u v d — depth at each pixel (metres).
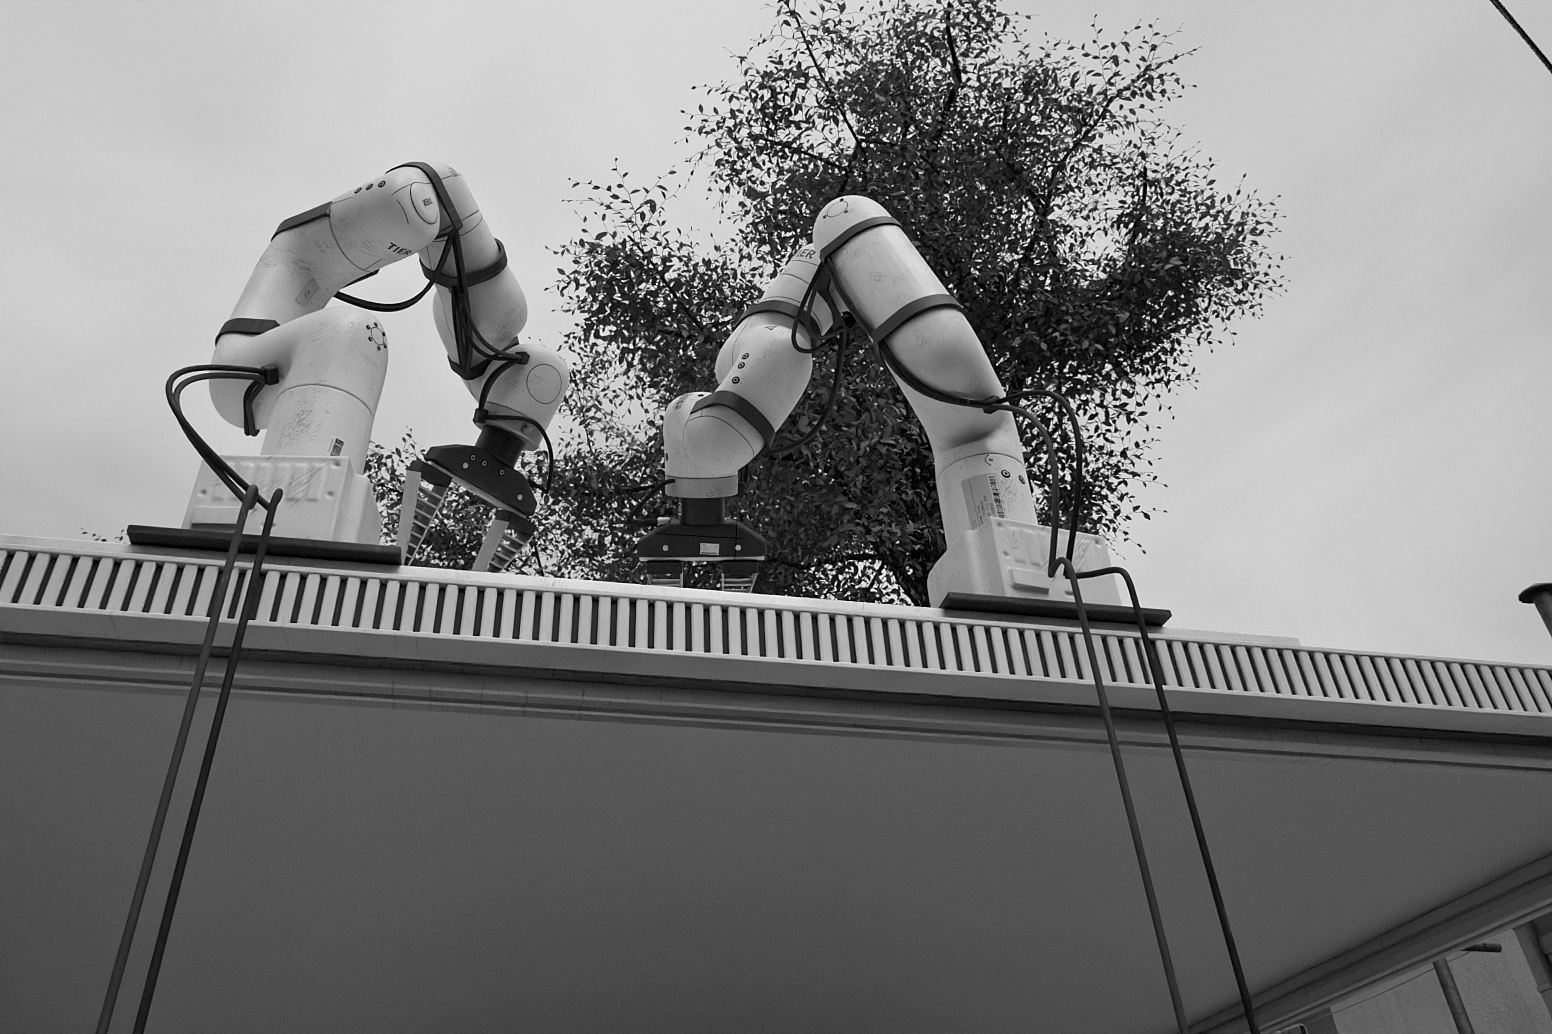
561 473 4.593
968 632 0.828
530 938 1.315
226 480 0.803
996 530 0.928
